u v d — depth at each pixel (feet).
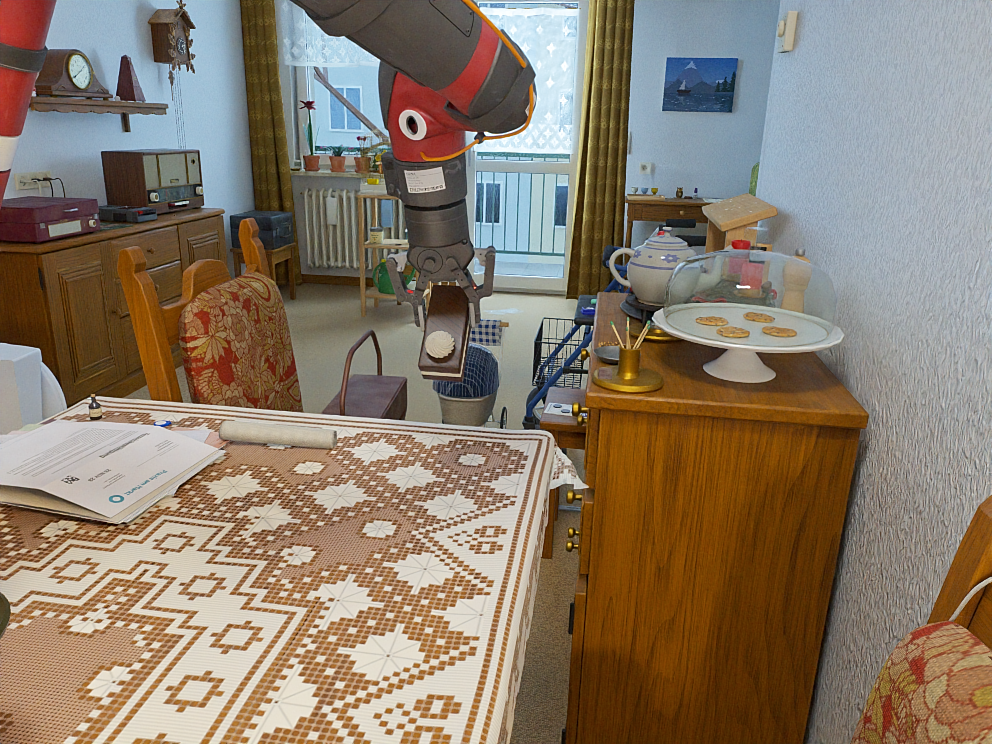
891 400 3.588
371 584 2.595
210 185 16.145
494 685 2.146
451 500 3.187
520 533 2.916
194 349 4.552
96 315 10.477
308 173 18.054
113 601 2.474
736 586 4.140
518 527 2.993
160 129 14.234
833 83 4.937
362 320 16.032
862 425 3.722
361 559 2.742
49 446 3.376
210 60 15.798
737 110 16.831
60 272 9.762
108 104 11.739
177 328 4.639
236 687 2.110
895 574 3.400
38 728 1.953
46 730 1.950
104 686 2.102
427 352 3.148
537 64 17.211
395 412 5.200
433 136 2.720
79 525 2.923
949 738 1.510
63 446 3.370
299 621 2.395
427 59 2.113
